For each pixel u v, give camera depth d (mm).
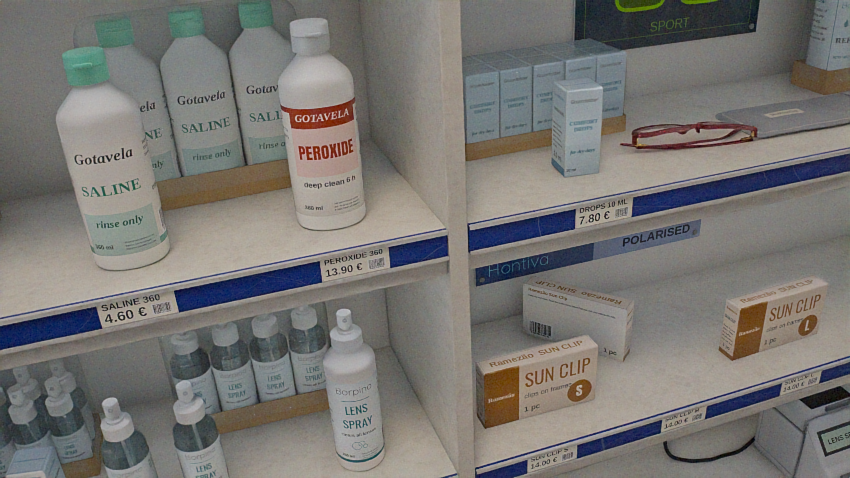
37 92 729
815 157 748
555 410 860
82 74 553
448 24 573
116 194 585
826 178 765
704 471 1191
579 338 851
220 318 623
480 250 667
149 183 602
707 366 913
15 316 563
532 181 730
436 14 571
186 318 613
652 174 729
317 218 653
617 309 901
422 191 703
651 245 1055
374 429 774
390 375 933
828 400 1133
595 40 893
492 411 830
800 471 1129
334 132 621
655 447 1245
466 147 776
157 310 596
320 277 632
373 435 776
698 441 1251
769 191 747
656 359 931
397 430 845
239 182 728
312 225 657
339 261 629
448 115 605
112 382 887
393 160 784
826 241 1166
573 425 836
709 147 783
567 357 830
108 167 575
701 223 1073
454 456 783
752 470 1186
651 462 1216
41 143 750
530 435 826
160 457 825
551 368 830
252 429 859
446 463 796
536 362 819
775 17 964
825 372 908
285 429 856
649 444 864
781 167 743
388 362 957
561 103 710
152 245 616
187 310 606
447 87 595
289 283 625
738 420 1289
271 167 732
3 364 580
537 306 964
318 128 615
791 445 1138
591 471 1207
